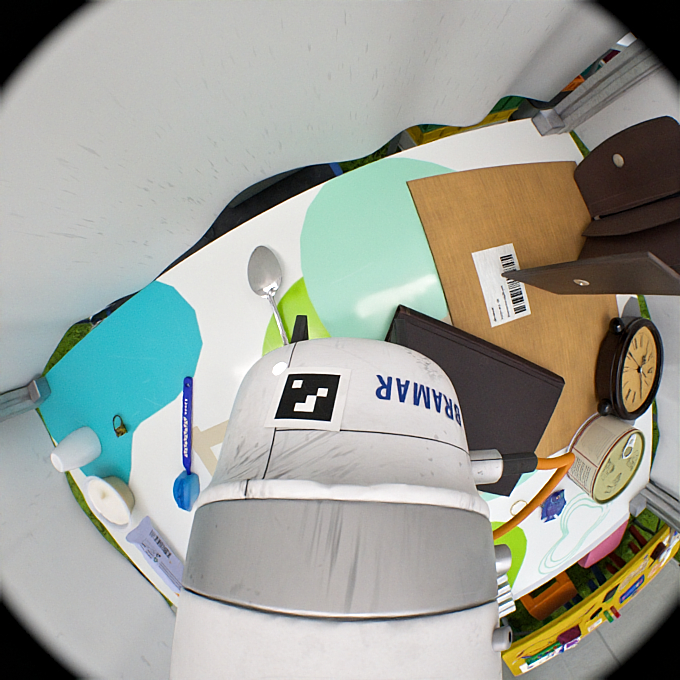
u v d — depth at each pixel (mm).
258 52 110
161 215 209
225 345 304
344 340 95
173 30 70
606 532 342
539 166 273
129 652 204
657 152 130
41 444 300
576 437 306
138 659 208
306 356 90
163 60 87
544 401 279
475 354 274
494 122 806
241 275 296
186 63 97
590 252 257
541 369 279
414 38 124
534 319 294
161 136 143
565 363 299
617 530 824
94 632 182
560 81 208
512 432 283
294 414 75
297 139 225
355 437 70
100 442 321
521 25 101
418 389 84
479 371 276
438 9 99
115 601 263
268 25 90
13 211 83
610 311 292
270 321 301
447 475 67
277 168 271
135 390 311
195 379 309
